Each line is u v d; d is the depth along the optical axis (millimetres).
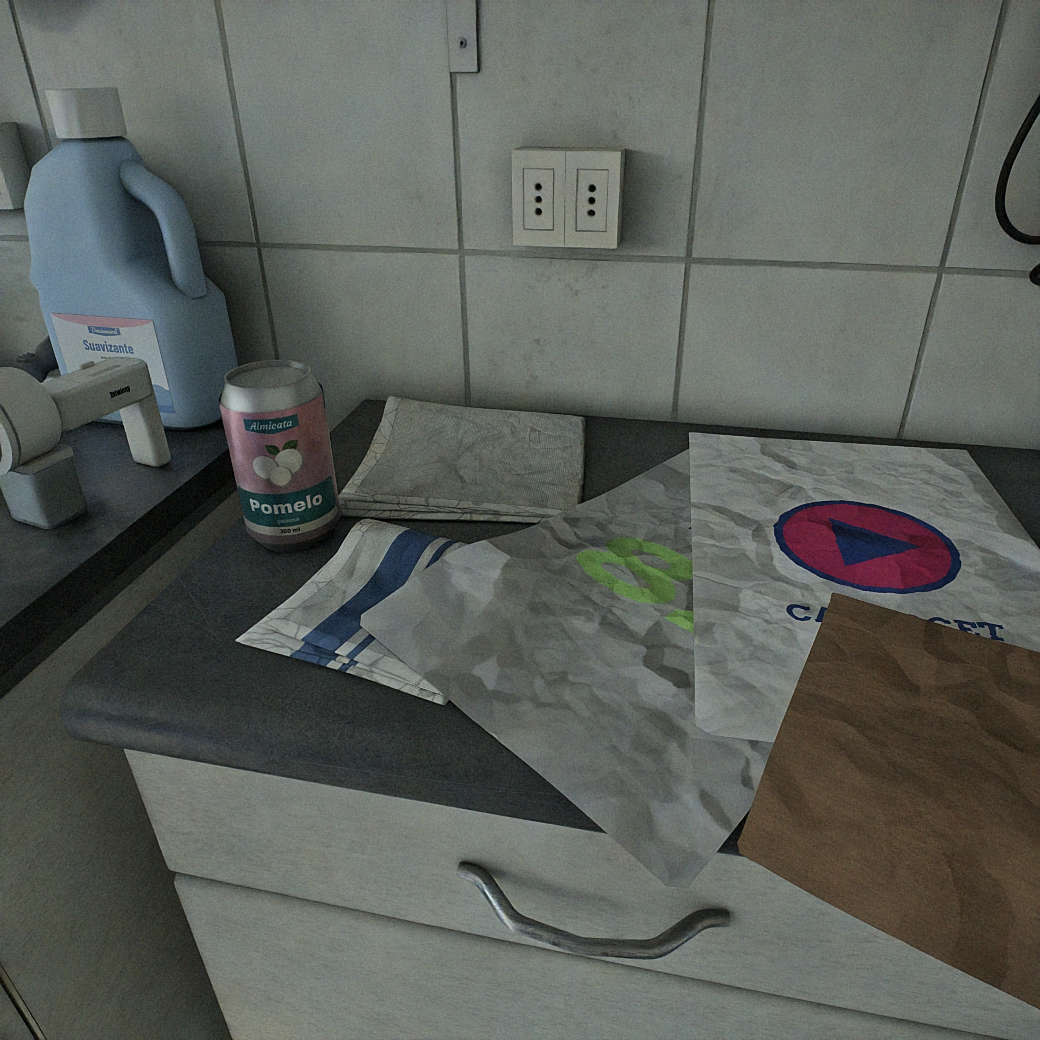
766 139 611
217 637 463
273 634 459
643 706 408
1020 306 630
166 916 689
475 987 528
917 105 579
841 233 632
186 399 718
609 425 734
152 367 705
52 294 699
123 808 618
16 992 525
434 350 758
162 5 656
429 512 587
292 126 683
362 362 781
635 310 698
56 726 540
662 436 711
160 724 415
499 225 687
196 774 477
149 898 662
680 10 582
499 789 381
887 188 610
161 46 673
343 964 551
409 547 512
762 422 724
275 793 469
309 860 496
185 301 692
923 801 352
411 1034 580
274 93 672
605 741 387
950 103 574
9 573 533
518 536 540
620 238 665
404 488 614
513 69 624
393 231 710
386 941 524
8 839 507
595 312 707
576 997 509
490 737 392
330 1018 594
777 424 722
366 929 522
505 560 499
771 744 384
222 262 760
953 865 336
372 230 713
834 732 388
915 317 651
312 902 528
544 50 613
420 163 675
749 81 594
